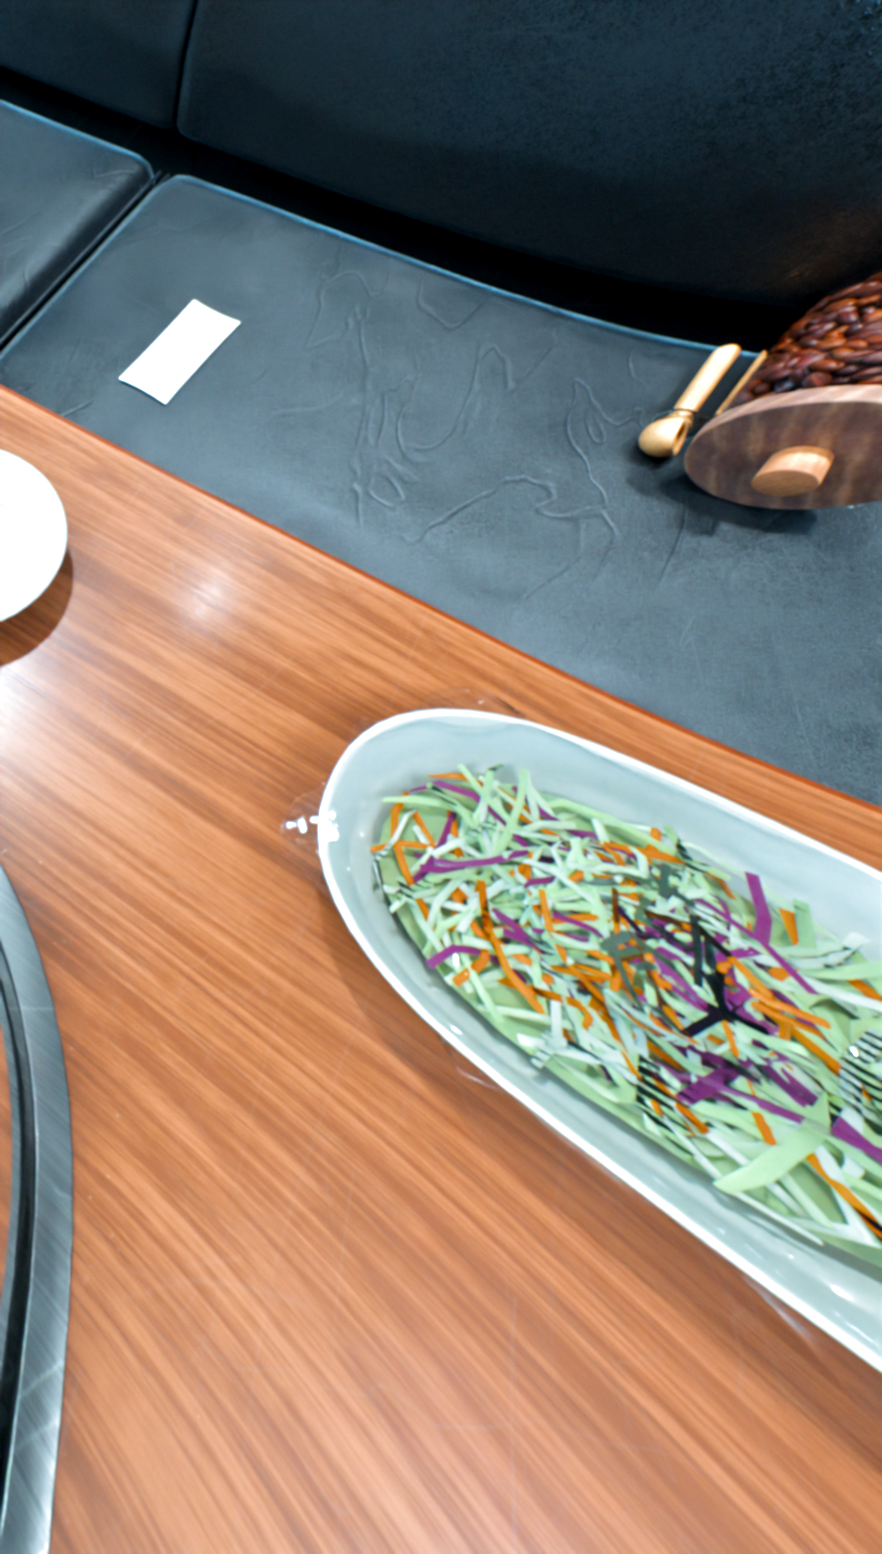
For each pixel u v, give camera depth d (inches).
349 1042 13.18
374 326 34.98
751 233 31.41
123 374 34.11
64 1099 12.93
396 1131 12.68
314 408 32.91
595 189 32.32
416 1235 12.23
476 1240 12.24
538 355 33.87
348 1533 11.37
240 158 42.66
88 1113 12.86
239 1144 12.63
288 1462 11.50
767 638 27.60
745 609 28.05
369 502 30.69
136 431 32.89
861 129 29.46
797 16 28.83
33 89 47.19
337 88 34.53
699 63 29.80
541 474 30.95
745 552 29.01
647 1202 12.51
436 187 34.90
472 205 34.64
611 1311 12.10
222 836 14.73
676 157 31.01
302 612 16.80
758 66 29.45
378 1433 11.60
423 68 32.68
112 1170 12.53
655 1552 11.54
